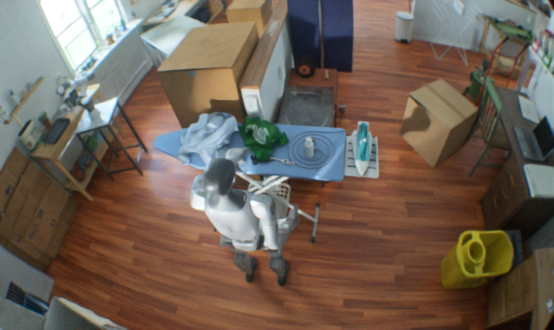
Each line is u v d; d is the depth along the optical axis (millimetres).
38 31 2001
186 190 2622
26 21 1798
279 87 2216
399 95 3023
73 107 2448
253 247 1430
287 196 2228
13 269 1634
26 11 1752
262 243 1460
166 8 3847
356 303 1811
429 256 1908
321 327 1745
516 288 1162
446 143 2129
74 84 1997
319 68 2622
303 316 1816
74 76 2677
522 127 1604
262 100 1763
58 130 2253
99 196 2721
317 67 2616
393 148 2588
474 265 1384
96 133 2907
